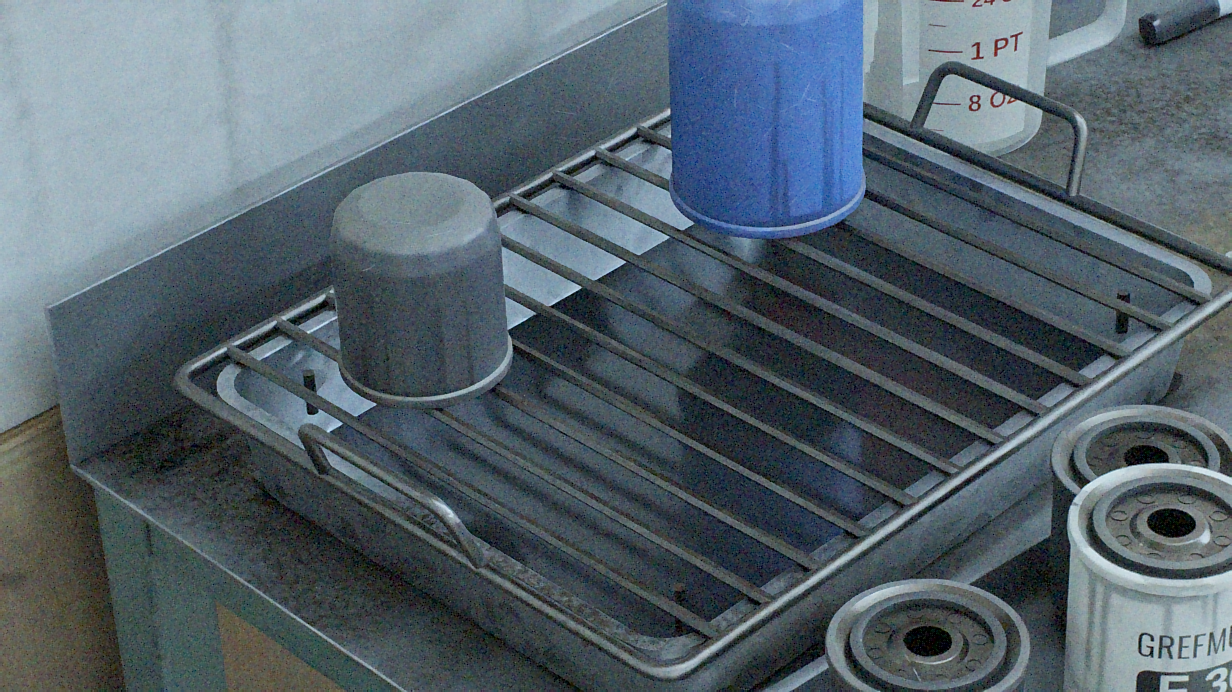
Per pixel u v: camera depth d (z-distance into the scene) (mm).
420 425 1491
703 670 1286
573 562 1398
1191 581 1186
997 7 1637
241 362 1441
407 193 1388
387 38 1597
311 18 1554
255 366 1434
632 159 1588
